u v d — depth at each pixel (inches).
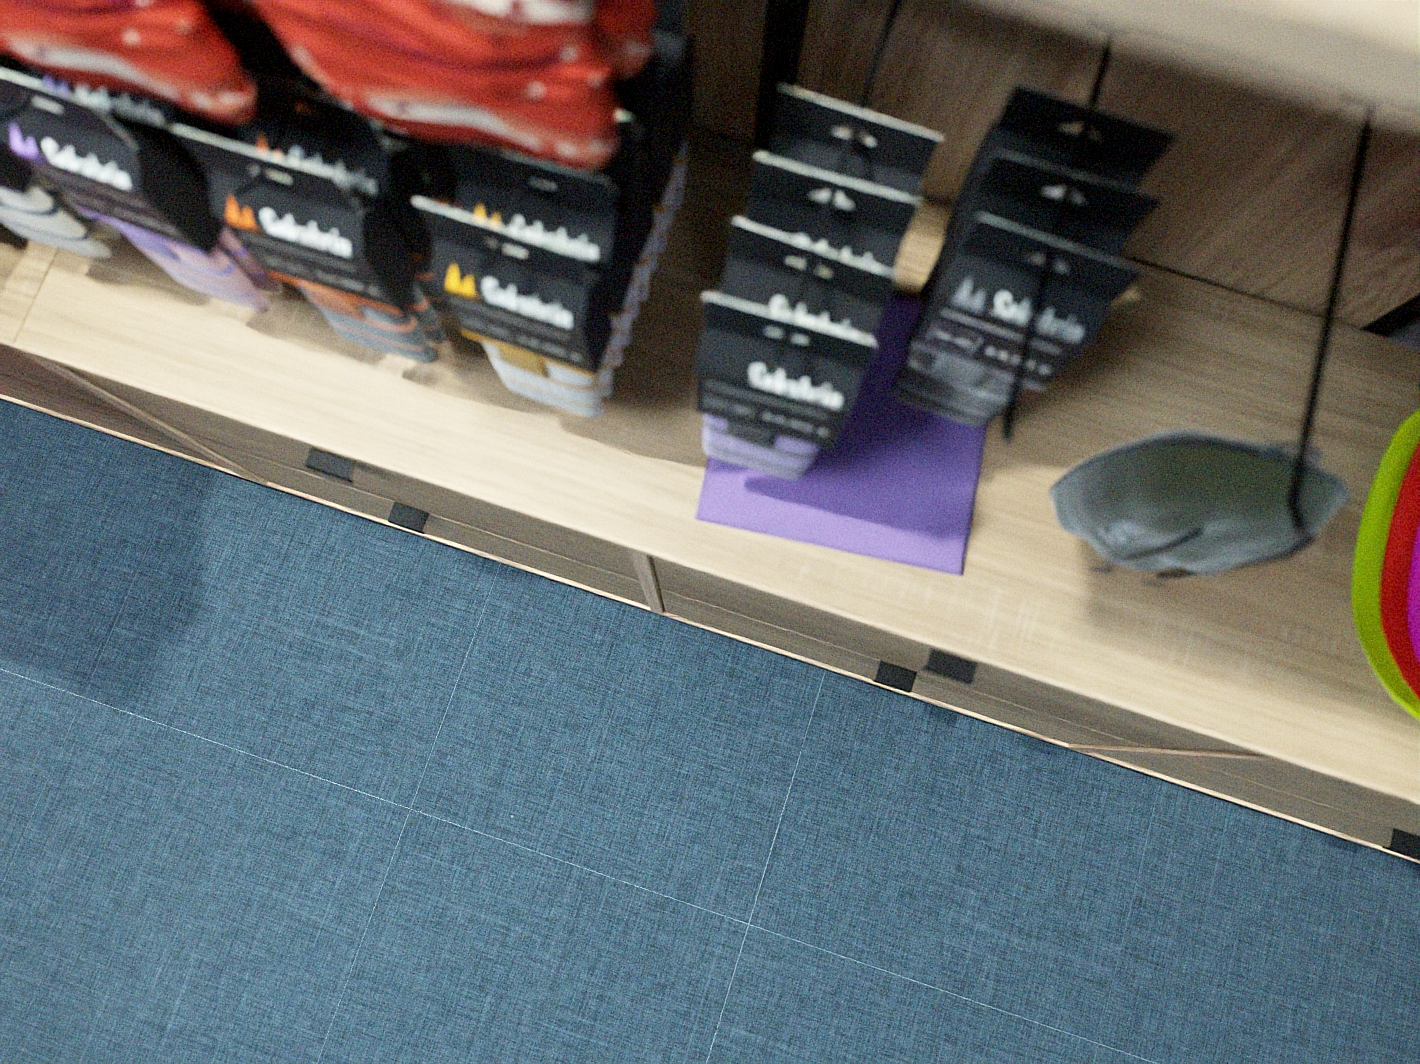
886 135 24.18
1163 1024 56.49
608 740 58.97
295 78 26.04
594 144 20.92
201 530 60.94
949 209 39.60
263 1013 56.13
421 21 17.75
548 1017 56.24
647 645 59.97
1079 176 23.51
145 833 57.78
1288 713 36.24
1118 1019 56.51
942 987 56.72
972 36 30.97
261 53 28.66
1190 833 58.35
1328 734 36.12
